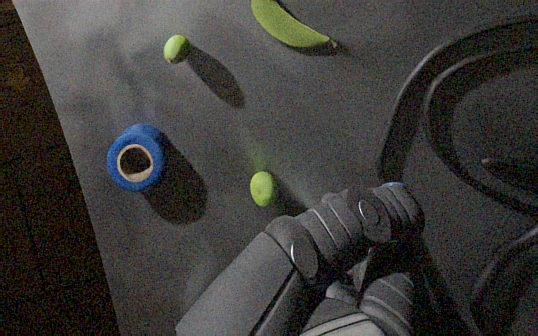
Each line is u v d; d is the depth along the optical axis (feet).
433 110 0.913
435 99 0.908
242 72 0.975
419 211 0.594
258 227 1.025
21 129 4.468
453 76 0.895
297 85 0.956
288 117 0.971
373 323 0.441
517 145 0.897
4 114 4.473
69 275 4.595
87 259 4.539
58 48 1.049
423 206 0.948
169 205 1.060
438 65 0.896
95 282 4.556
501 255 0.915
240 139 1.001
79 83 1.054
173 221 1.064
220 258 1.054
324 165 0.974
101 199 1.090
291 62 0.950
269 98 0.973
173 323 1.098
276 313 0.417
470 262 0.949
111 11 1.010
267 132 0.986
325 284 0.484
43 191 4.523
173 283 1.085
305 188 0.990
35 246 4.618
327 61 0.935
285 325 0.413
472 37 0.878
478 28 0.856
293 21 0.917
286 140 0.981
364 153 0.953
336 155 0.965
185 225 1.059
